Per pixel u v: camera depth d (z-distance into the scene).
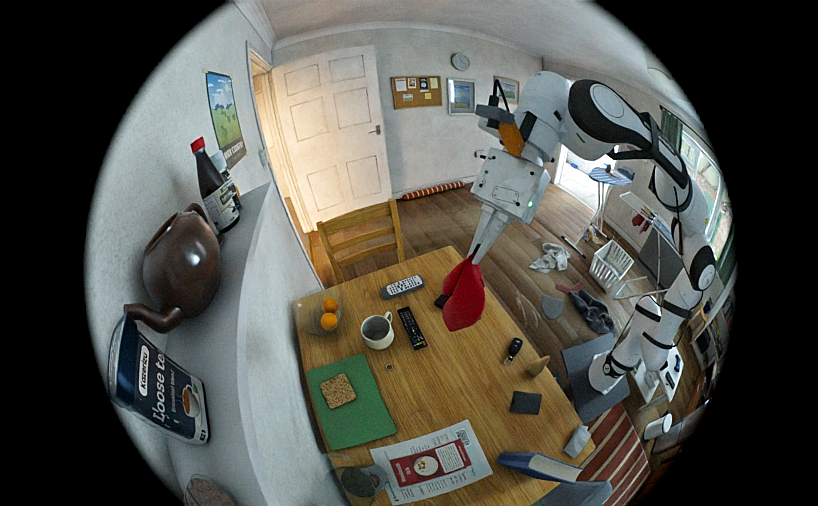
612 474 0.435
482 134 2.626
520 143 0.253
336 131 1.845
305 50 1.138
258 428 0.287
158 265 0.111
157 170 0.147
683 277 0.199
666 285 0.850
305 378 0.697
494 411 0.543
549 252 1.922
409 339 0.745
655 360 0.266
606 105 0.120
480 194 0.334
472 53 1.679
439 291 0.874
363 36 1.240
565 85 0.195
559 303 1.589
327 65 1.291
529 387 0.575
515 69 1.930
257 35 0.480
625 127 0.121
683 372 0.599
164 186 0.180
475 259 0.362
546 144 0.247
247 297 0.223
